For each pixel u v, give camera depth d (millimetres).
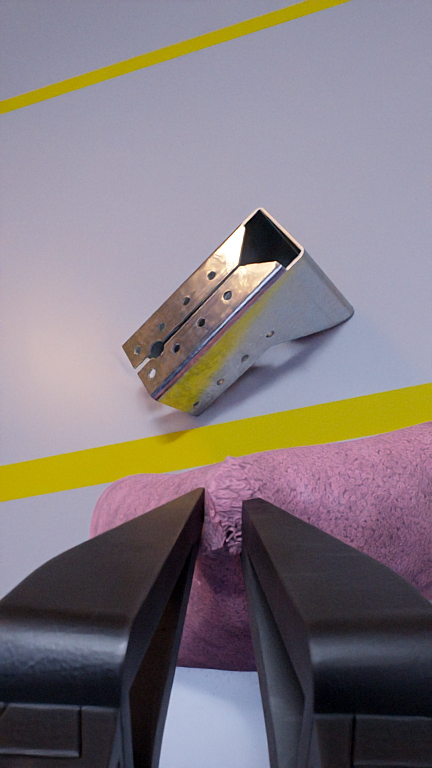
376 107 414
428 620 69
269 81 464
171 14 563
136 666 73
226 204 405
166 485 185
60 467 332
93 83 537
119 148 474
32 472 335
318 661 65
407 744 62
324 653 66
